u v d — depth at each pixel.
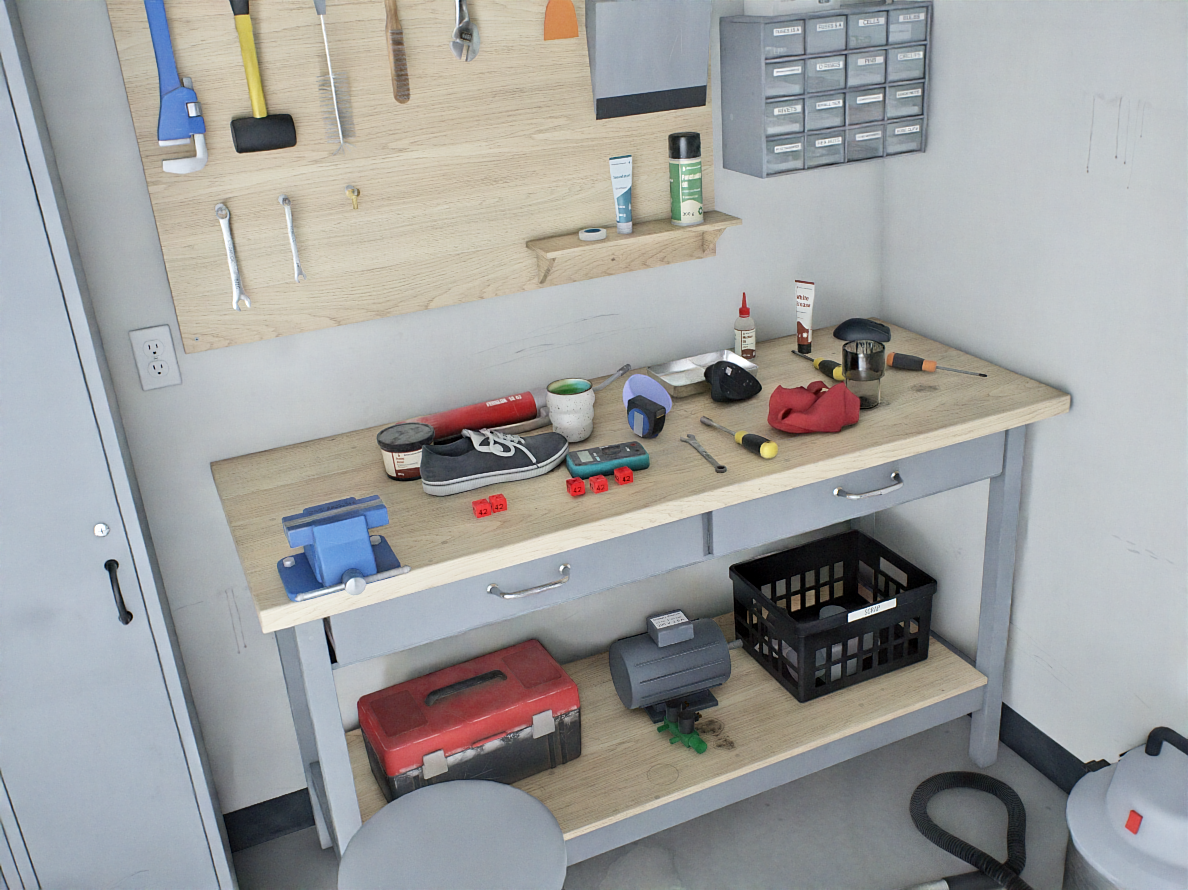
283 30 1.937
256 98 1.903
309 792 2.403
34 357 1.550
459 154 2.134
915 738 2.654
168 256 1.984
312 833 2.501
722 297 2.503
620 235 2.243
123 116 1.899
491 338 2.310
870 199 2.576
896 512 2.818
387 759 2.081
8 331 1.525
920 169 2.453
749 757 2.261
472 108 2.115
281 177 2.017
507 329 2.318
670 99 2.241
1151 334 1.991
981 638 2.438
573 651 2.666
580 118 2.208
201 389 2.105
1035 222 2.182
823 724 2.339
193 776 1.864
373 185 2.088
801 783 2.540
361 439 2.206
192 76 1.904
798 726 2.339
